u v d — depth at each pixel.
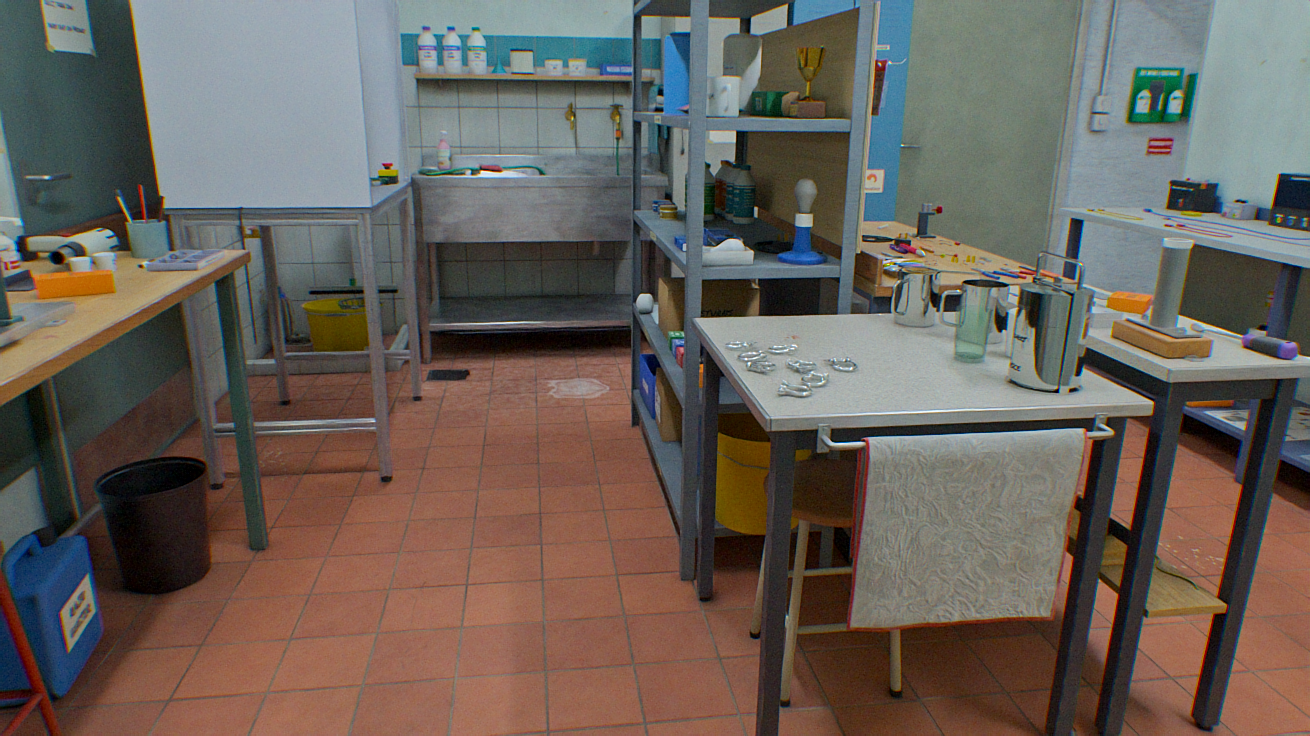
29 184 2.377
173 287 1.851
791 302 2.948
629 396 3.842
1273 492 2.948
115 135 2.891
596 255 4.540
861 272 2.293
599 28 4.505
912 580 1.506
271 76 2.536
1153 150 5.113
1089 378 1.667
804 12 4.185
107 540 2.548
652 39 4.556
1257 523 1.677
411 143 4.540
